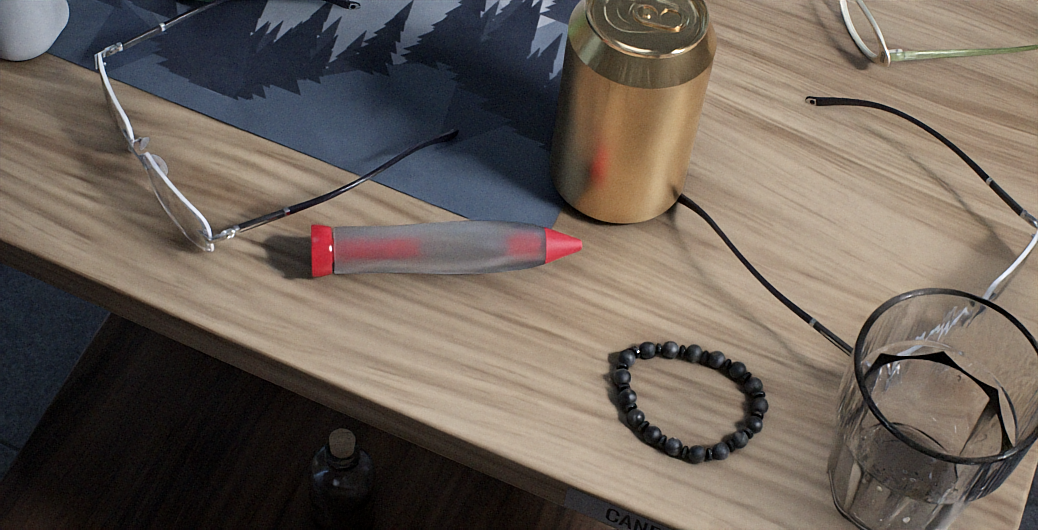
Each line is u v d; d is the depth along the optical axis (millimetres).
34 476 1032
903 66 887
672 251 798
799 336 775
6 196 785
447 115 836
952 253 813
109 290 763
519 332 764
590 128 753
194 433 1062
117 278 762
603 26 724
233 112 826
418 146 798
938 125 863
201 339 761
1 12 808
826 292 792
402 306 767
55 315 1637
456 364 750
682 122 749
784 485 727
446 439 736
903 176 840
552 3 890
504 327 764
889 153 848
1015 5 925
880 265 804
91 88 829
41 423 1055
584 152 767
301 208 767
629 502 716
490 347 757
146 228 780
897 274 802
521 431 733
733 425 743
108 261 767
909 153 849
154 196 792
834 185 832
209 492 1037
